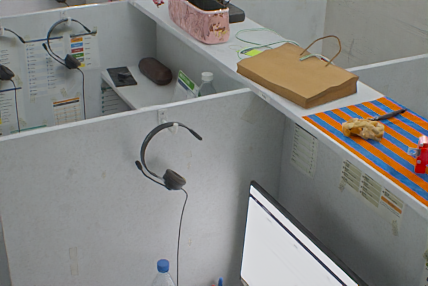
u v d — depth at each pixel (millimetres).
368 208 1481
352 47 4546
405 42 4071
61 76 2272
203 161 1649
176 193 1652
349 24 4522
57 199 1490
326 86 1515
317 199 1661
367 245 1511
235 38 1906
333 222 1618
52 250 1544
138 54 2383
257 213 1685
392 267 1444
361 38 4440
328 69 1585
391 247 1434
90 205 1542
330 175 1589
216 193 1717
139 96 2160
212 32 1822
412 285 1395
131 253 1666
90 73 2323
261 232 1683
